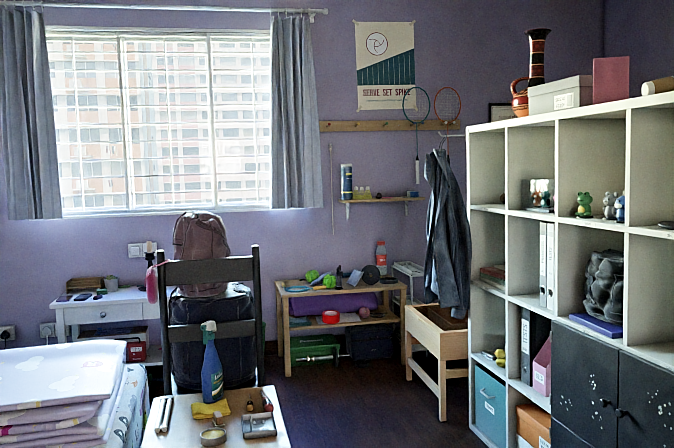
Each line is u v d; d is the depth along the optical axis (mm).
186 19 3718
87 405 1739
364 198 3881
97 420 1774
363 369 3665
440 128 4110
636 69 4012
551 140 2366
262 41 3910
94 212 3745
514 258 2376
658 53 3809
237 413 1864
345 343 4100
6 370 2005
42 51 3473
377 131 4034
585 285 1984
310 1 3868
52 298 3690
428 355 3791
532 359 2314
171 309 2240
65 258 3686
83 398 1749
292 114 3762
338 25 3919
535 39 2419
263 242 3935
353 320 3699
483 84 4166
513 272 2380
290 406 3128
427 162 2667
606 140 2022
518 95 2432
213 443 1645
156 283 2055
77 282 3641
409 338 3427
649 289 1694
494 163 2704
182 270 2094
